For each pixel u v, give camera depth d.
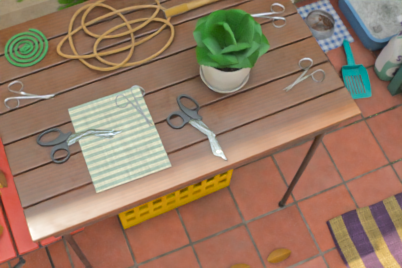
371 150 2.036
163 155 1.219
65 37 1.340
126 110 1.265
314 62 1.341
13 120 1.247
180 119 1.261
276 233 1.887
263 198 1.941
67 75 1.304
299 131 1.257
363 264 1.837
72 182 1.186
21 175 1.189
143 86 1.296
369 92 2.135
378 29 2.213
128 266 1.822
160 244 1.858
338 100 1.296
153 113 1.266
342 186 1.970
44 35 1.349
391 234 1.890
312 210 1.927
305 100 1.294
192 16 1.391
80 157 1.212
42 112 1.259
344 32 2.270
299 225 1.902
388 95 2.143
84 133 1.229
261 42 1.186
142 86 1.296
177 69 1.320
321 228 1.899
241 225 1.896
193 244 1.862
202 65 1.235
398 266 1.837
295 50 1.354
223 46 1.194
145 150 1.223
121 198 1.174
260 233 1.885
